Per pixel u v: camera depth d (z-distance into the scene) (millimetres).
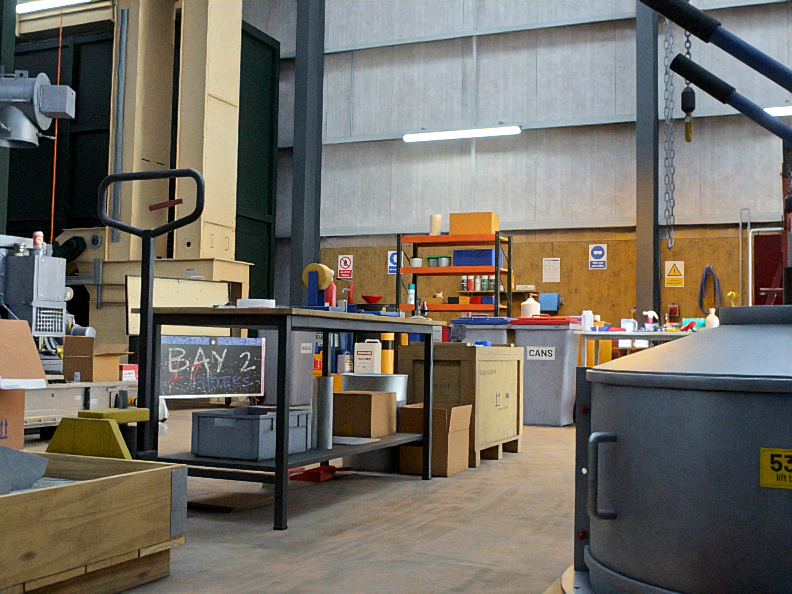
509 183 12034
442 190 12390
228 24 10834
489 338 8125
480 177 12192
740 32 11015
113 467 2702
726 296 10713
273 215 12473
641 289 10662
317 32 12983
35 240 6444
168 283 9687
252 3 13724
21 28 12949
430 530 3341
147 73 10986
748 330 1949
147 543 2463
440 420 4723
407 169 12604
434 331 5559
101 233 11057
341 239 12934
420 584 2575
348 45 12833
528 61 12023
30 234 12651
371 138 12617
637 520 1865
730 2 10885
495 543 3135
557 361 7890
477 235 8886
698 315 10824
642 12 10825
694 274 10866
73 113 7411
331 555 2913
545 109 11901
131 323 9343
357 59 12992
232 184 10909
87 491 2255
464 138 12309
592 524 2081
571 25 11826
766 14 10909
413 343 5279
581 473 2247
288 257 13246
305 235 12650
